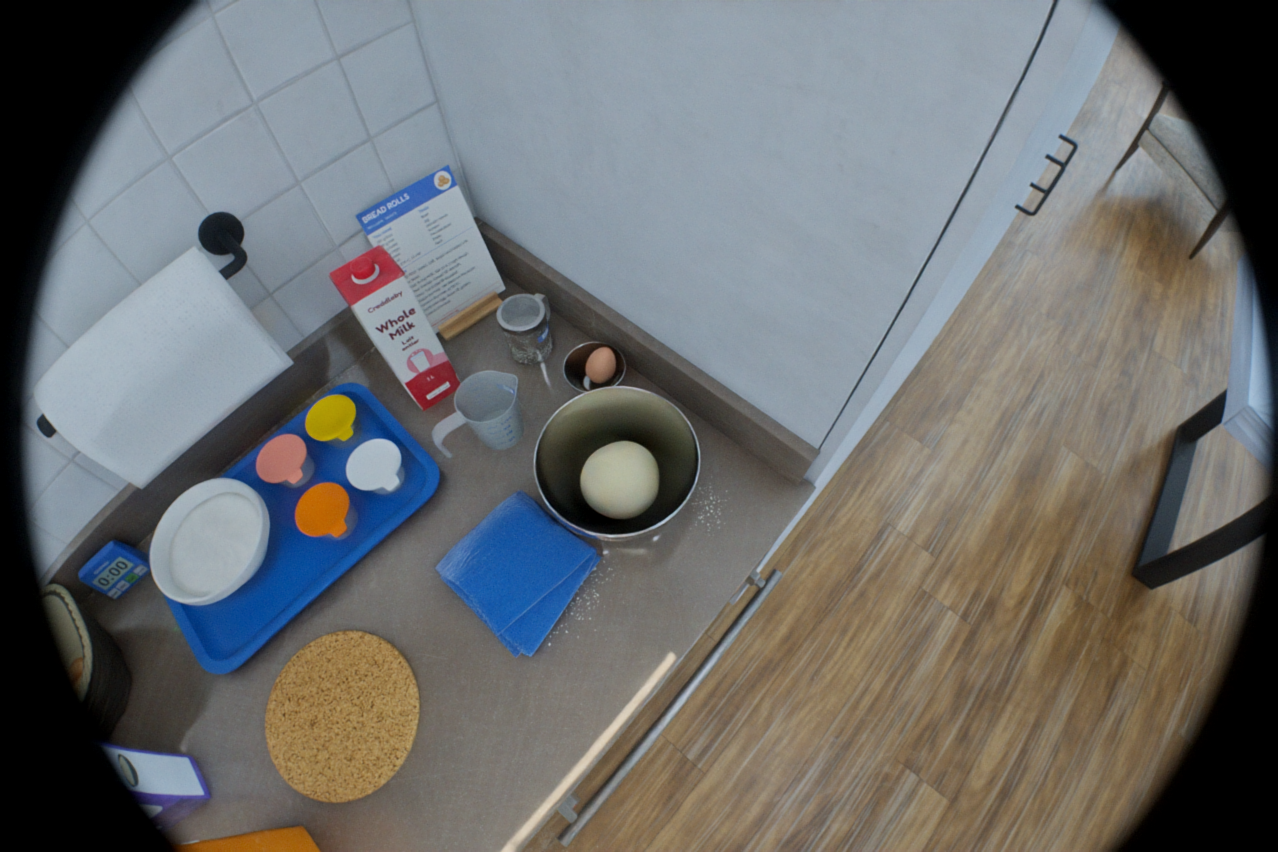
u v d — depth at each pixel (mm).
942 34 279
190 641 600
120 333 456
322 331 754
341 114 604
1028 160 412
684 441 678
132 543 669
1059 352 1964
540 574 645
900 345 467
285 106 548
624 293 721
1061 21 232
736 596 1352
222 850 383
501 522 659
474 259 825
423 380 736
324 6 510
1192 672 1383
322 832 526
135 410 487
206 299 499
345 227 701
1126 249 2263
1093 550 1589
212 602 583
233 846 400
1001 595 1532
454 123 712
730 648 1477
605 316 762
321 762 553
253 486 719
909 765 1324
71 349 439
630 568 671
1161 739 1299
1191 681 1370
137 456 516
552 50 496
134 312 463
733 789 1309
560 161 615
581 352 793
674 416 682
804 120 380
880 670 1442
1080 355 1959
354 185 675
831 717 1388
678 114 454
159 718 572
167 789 470
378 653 612
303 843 496
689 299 631
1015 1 240
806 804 1288
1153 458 1742
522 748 574
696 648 1477
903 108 326
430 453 749
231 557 617
